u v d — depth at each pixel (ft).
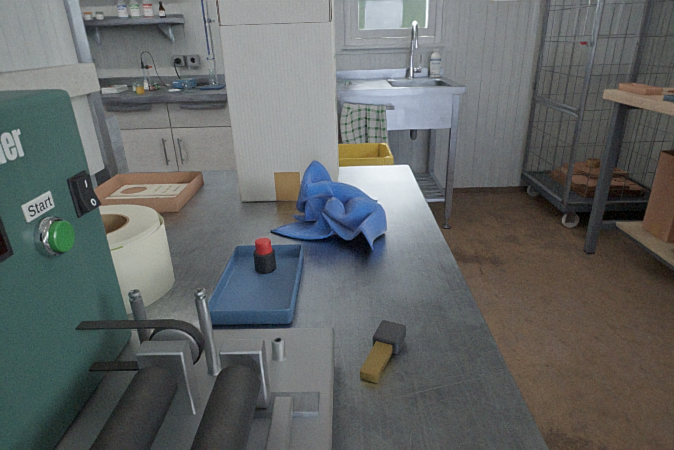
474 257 8.313
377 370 1.365
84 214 1.177
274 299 1.795
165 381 1.005
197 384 1.244
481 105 10.722
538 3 9.831
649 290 7.108
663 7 9.426
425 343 1.529
